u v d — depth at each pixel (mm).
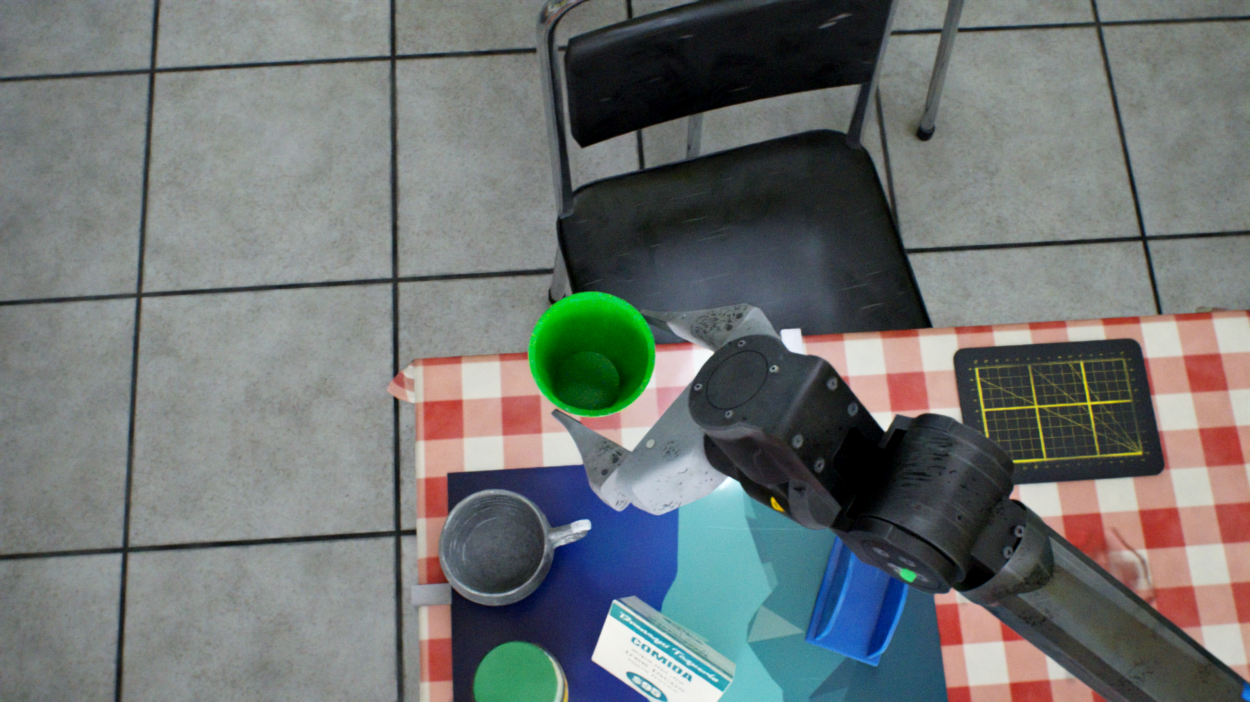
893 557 622
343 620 1851
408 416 1950
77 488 1904
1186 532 1153
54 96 2110
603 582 1127
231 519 1894
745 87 1397
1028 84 2154
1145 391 1192
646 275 1537
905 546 602
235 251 2029
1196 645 656
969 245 2058
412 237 2043
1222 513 1159
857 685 1103
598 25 2173
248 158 2081
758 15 1293
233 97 2116
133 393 1952
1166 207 2087
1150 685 640
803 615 1121
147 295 2003
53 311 1991
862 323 1523
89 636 1836
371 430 1942
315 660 1833
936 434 622
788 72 1390
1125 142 2123
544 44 1271
